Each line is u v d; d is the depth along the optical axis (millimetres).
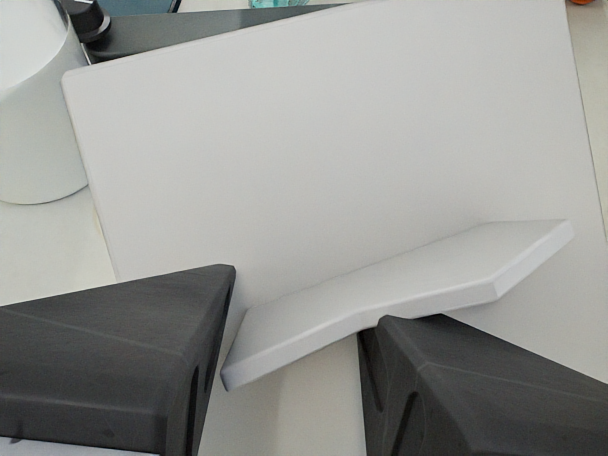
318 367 104
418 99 99
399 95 99
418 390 52
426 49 99
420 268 85
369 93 99
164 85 97
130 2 342
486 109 100
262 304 101
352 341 104
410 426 55
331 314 76
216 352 75
